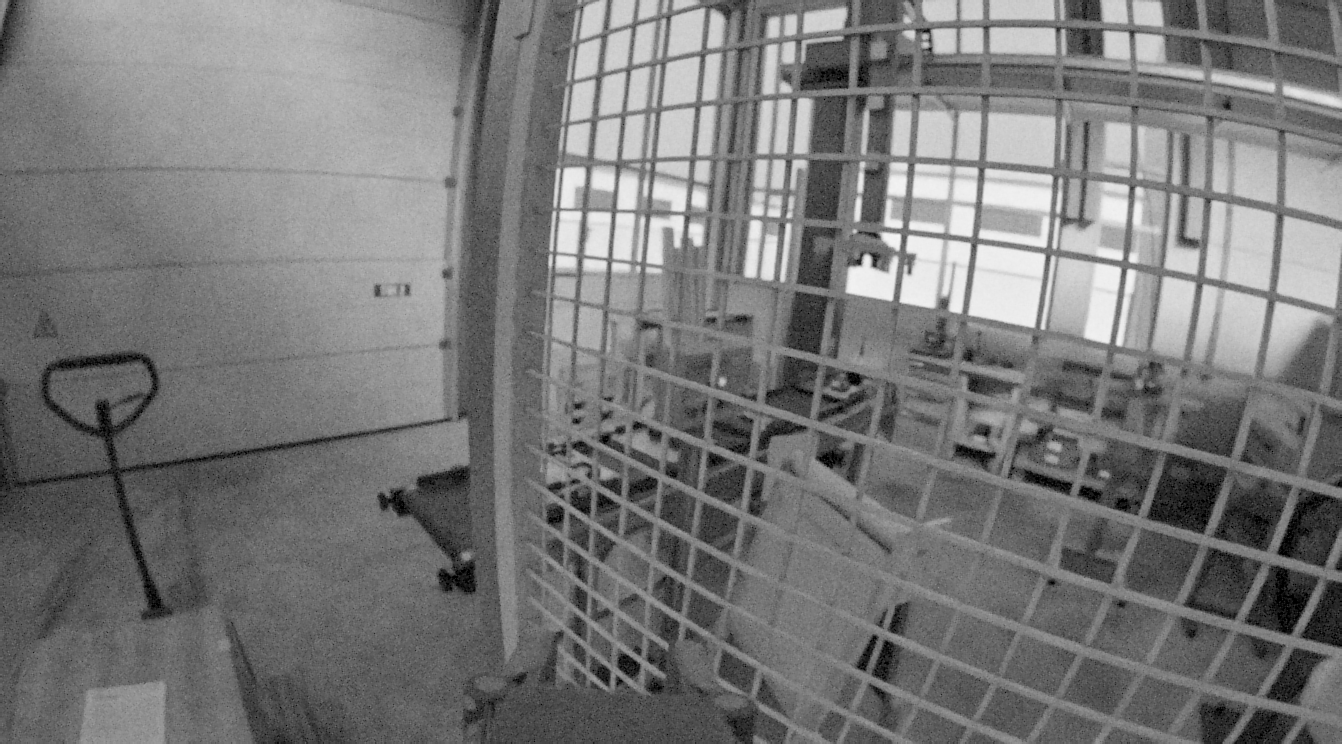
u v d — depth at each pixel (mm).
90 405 2004
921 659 1921
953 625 262
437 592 2096
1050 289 4112
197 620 862
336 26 2838
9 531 1257
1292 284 2481
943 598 263
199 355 2576
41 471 1722
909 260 2493
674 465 1453
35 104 1398
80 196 1798
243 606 1634
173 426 2477
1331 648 105
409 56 3313
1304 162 2249
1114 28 176
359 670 1534
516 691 63
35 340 1665
